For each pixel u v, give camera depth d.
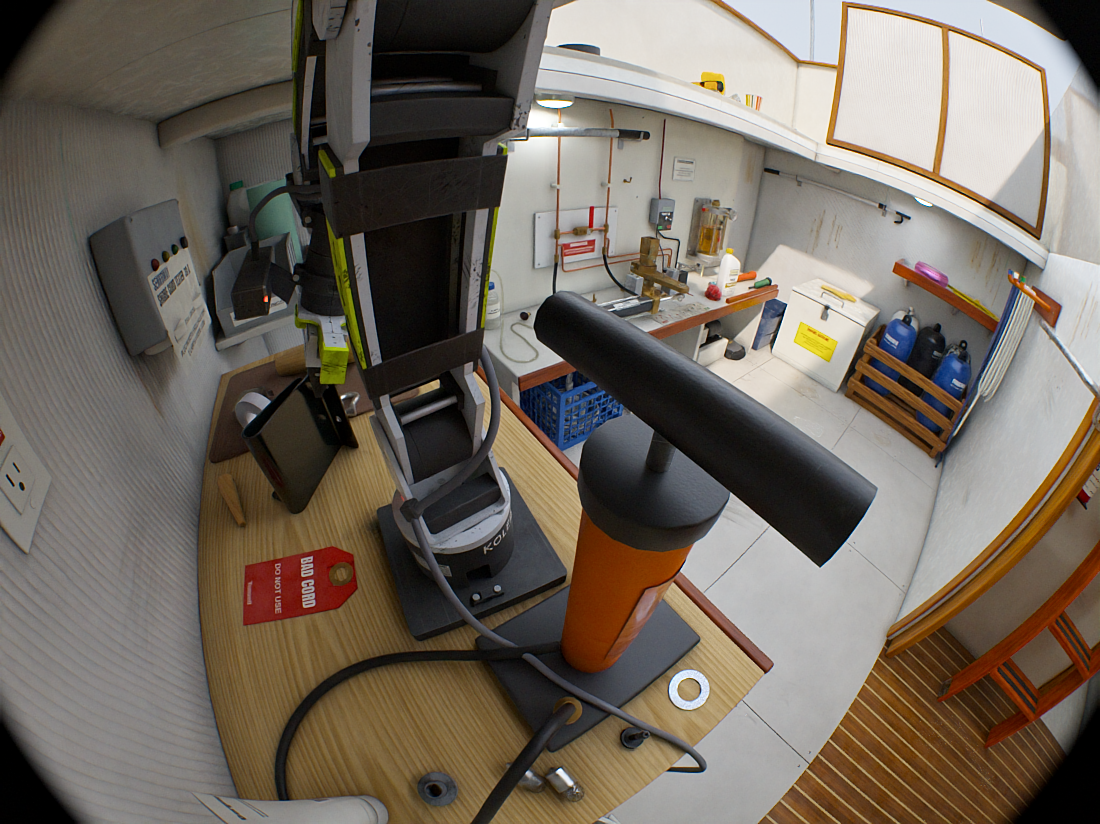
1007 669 0.304
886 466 1.355
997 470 0.635
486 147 0.122
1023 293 0.608
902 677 0.622
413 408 0.247
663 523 0.105
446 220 0.163
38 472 0.084
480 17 0.071
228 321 0.573
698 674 0.239
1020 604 0.404
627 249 1.593
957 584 0.536
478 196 0.138
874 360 1.619
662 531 0.105
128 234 0.198
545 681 0.232
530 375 1.102
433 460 0.245
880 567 0.964
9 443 0.058
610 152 1.229
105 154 0.164
